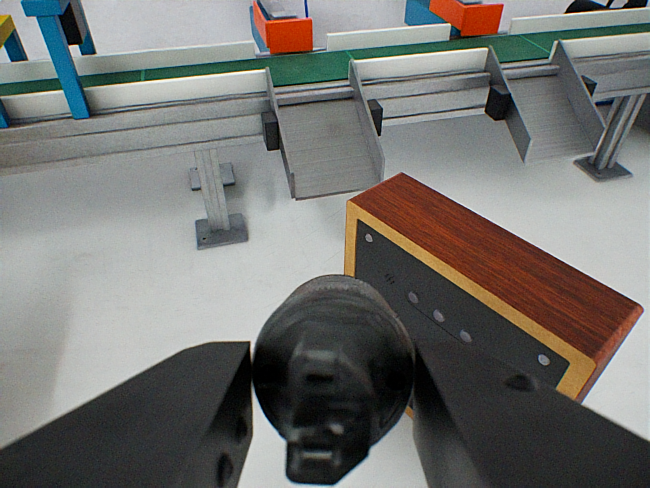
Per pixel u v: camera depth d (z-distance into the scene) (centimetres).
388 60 42.5
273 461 31.0
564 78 45.5
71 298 41.7
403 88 42.9
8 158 37.8
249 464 30.8
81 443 7.2
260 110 41.1
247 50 46.2
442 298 24.9
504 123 66.5
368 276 29.5
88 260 45.4
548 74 46.0
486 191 54.0
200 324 39.5
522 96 44.9
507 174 56.7
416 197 27.5
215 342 11.5
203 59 45.7
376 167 39.5
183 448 7.0
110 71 44.2
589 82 43.5
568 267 23.1
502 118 43.2
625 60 47.3
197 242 46.7
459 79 43.8
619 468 6.5
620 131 54.0
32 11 32.0
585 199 52.9
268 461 31.0
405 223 25.7
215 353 10.8
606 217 50.4
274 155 59.9
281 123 37.9
